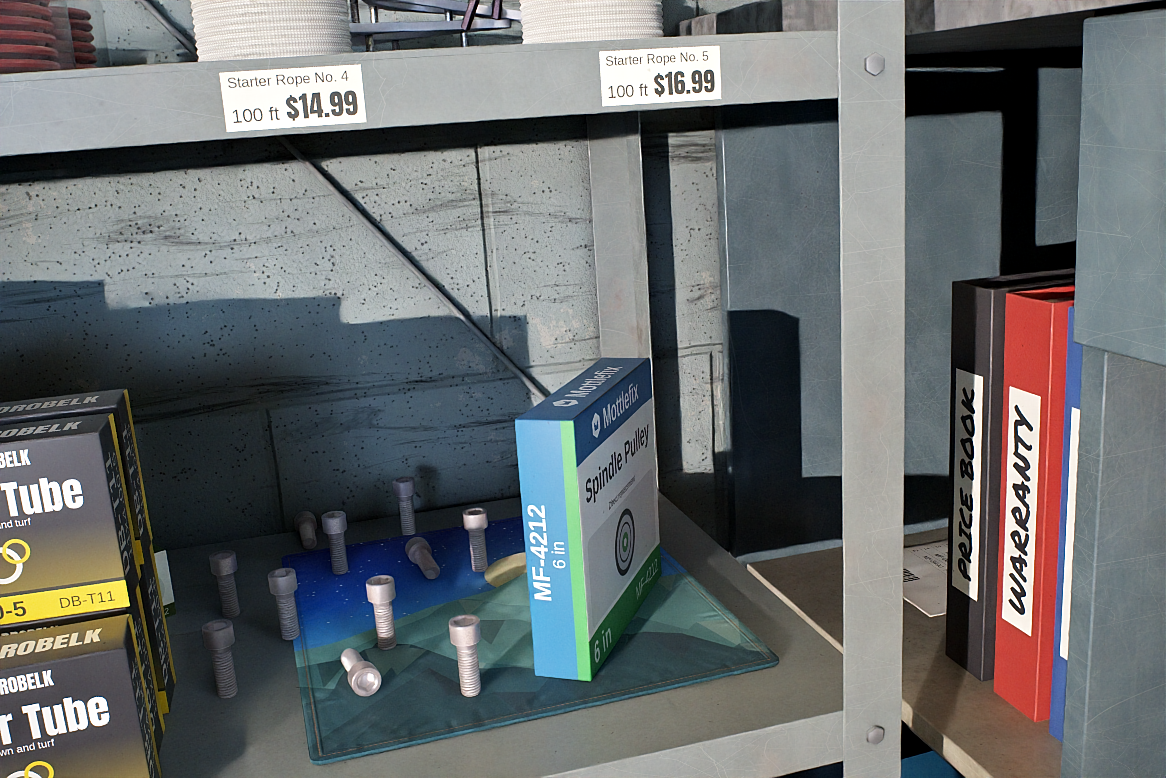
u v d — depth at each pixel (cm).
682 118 98.1
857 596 59.8
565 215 97.1
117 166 86.3
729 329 101.5
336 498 96.8
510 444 100.2
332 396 94.8
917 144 102.7
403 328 95.3
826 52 53.0
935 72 101.7
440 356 96.7
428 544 85.4
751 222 99.8
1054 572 74.4
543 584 65.2
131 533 60.8
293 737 62.4
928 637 90.1
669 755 59.0
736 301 101.1
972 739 75.4
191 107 45.9
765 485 106.0
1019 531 75.9
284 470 95.1
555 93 49.9
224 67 45.9
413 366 96.2
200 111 46.0
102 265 87.6
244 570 87.0
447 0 64.0
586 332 99.9
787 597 99.2
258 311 91.7
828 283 103.2
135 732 54.2
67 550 56.4
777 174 99.5
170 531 93.5
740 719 61.4
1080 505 58.3
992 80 103.4
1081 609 59.2
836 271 103.2
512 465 100.6
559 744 60.1
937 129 103.0
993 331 76.3
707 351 103.5
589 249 98.3
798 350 103.9
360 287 93.5
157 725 62.2
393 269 94.0
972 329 78.3
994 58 103.0
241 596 82.1
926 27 60.7
